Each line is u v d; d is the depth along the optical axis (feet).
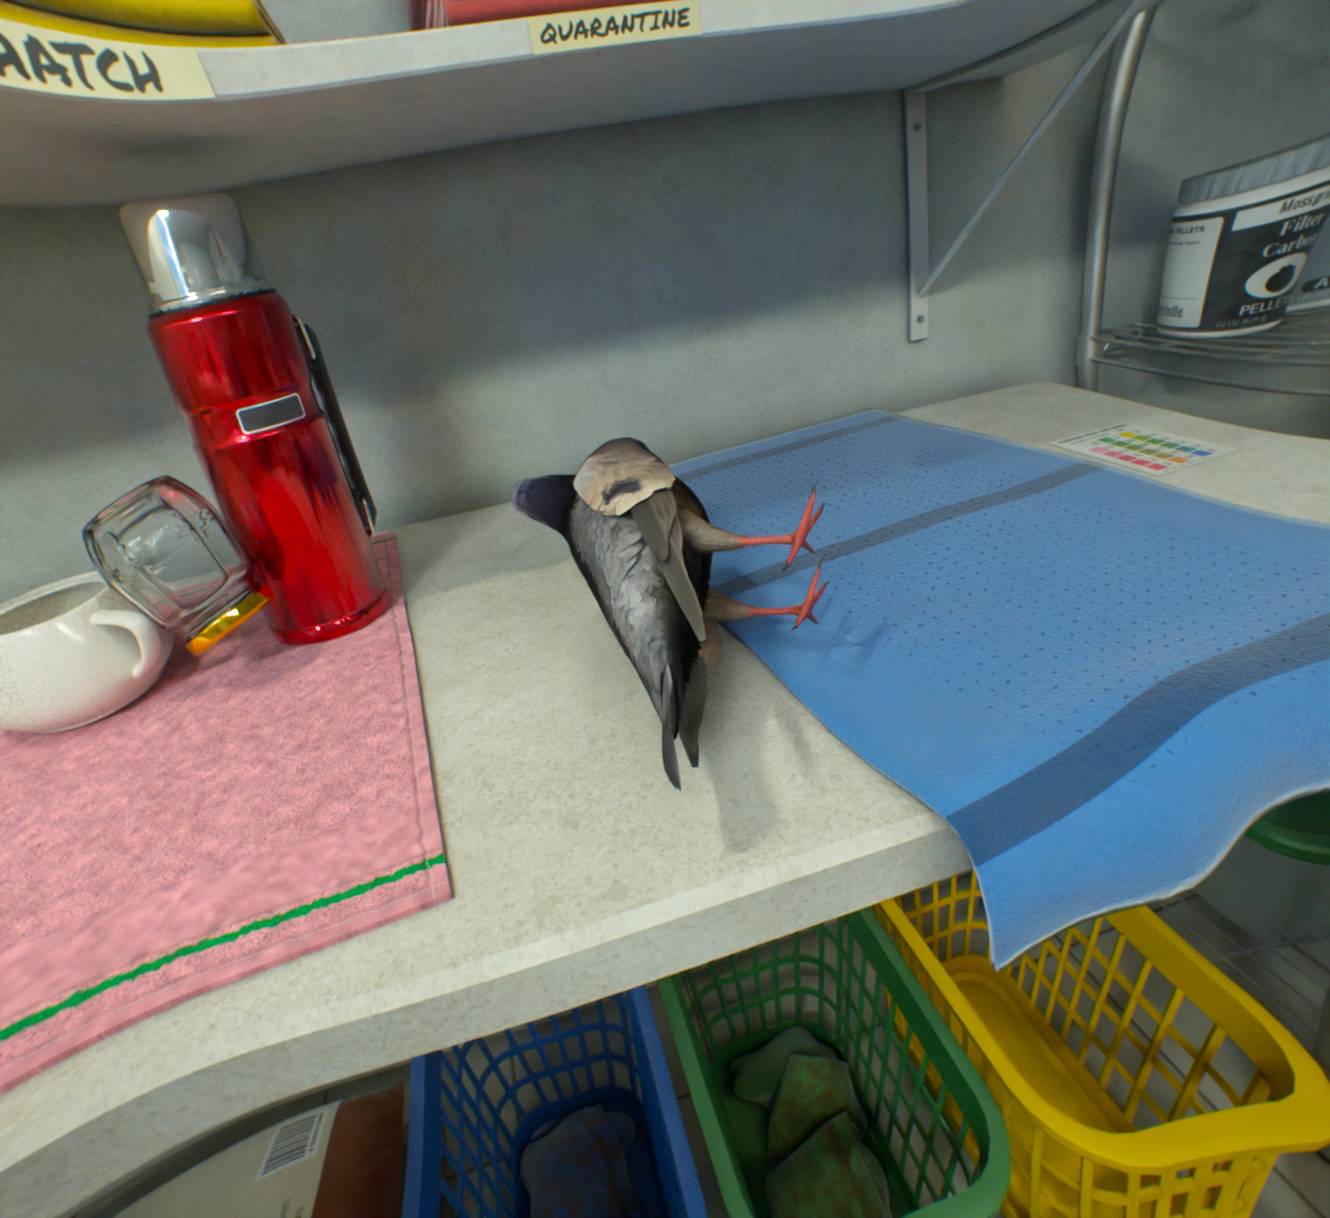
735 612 1.417
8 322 2.189
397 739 1.423
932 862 1.092
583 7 1.325
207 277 1.495
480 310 2.510
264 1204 2.753
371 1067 0.976
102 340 2.258
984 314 2.986
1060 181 2.833
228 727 1.559
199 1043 0.910
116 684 1.615
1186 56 2.770
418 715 1.487
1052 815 1.033
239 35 1.475
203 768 1.435
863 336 2.894
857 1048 3.210
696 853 1.071
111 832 1.293
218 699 1.678
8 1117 0.899
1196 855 1.050
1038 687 1.260
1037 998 3.637
